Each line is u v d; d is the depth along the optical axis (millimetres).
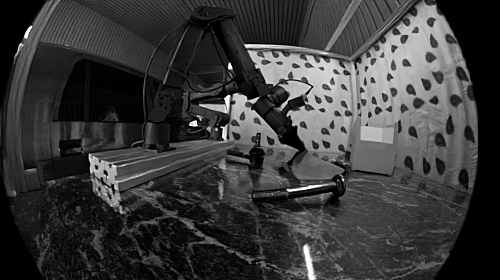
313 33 2170
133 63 3656
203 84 9020
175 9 2557
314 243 108
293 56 955
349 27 900
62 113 1643
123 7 1879
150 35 3561
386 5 307
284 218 159
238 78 404
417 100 285
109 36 2381
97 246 60
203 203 185
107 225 90
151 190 194
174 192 204
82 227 67
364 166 379
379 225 107
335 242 103
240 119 1056
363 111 776
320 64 921
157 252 84
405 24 202
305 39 2902
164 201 171
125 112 1002
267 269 82
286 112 401
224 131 1054
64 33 940
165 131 308
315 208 180
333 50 1424
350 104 884
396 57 360
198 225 135
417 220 76
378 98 594
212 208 175
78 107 2101
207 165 391
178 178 266
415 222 75
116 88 962
